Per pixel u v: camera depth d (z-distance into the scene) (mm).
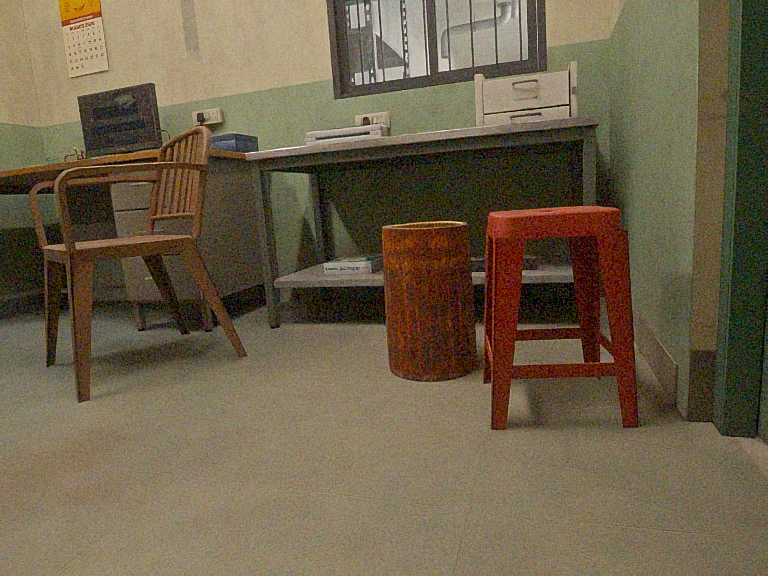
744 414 942
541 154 2221
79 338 1399
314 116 2496
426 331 1344
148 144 2565
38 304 2990
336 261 2156
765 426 907
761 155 855
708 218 952
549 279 1755
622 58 1735
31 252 2958
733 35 861
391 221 2483
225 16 2532
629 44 1592
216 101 2638
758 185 865
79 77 2867
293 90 2502
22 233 2905
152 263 1962
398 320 1377
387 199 2468
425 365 1362
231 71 2580
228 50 2563
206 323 2113
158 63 2697
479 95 1840
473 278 1834
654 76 1256
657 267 1274
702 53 903
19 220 2888
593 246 1216
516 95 1794
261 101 2563
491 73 2224
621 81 1771
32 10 2877
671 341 1141
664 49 1146
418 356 1362
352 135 2081
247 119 2605
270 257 2058
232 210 2278
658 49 1204
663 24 1147
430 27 2260
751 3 817
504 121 1820
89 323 1417
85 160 2077
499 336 1036
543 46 2136
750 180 867
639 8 1414
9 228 2831
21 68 2898
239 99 2597
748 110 848
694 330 997
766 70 829
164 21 2638
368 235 2533
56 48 2877
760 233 878
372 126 2039
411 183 2418
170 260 2077
